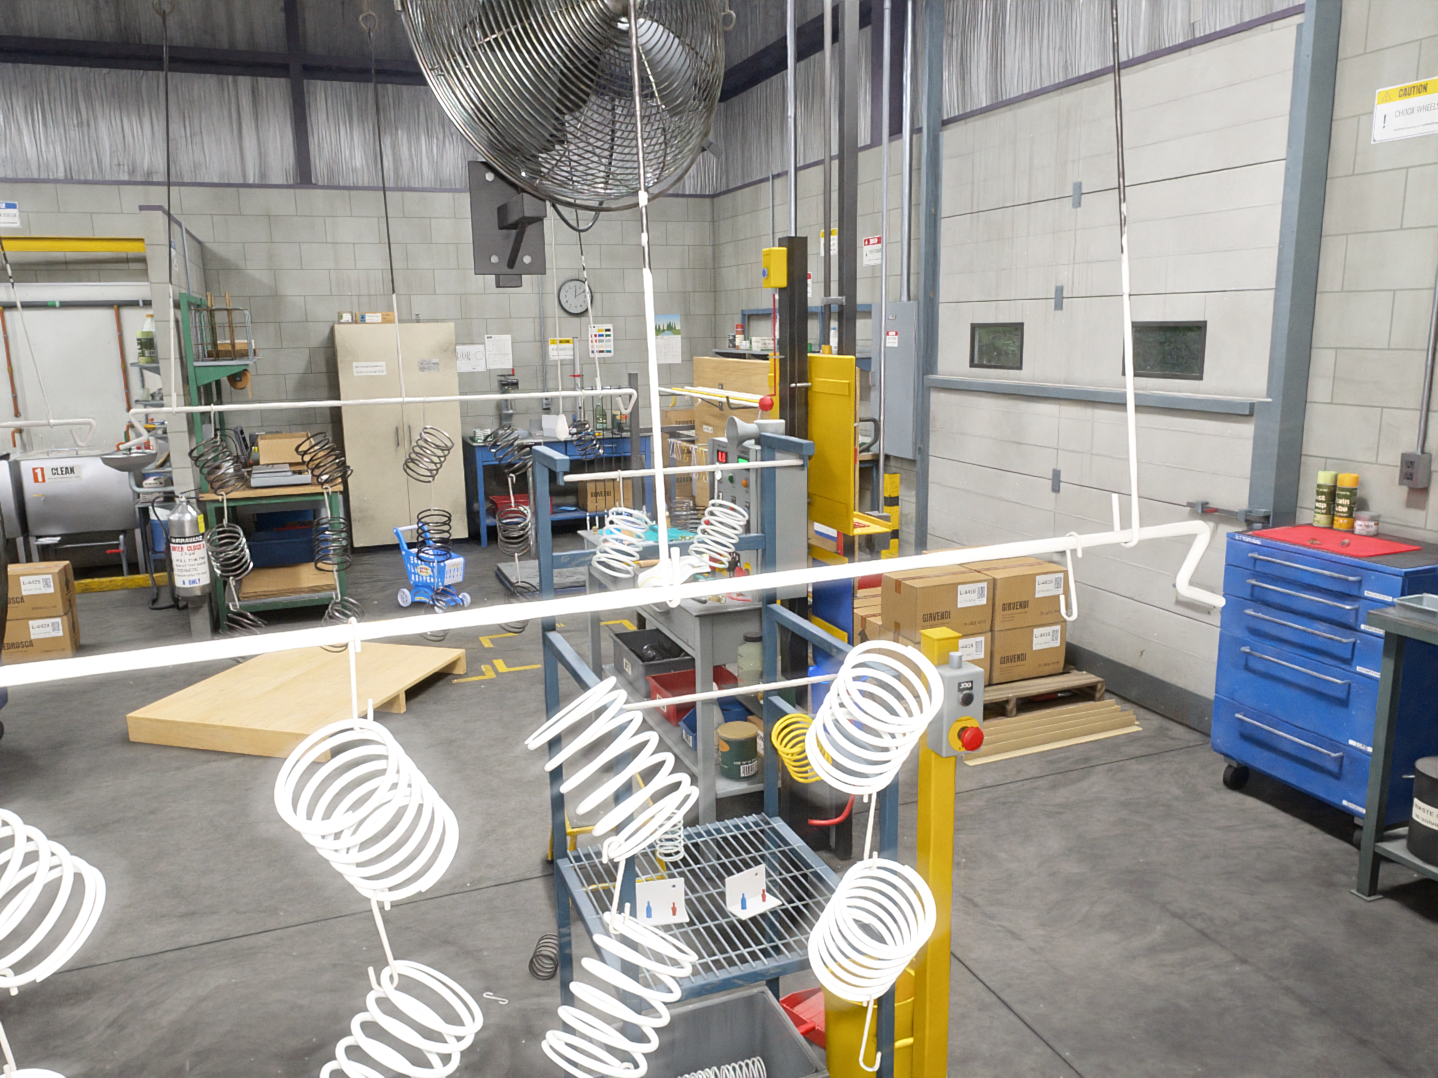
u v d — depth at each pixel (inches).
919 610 183.02
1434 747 136.07
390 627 27.25
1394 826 146.04
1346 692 136.90
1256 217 162.33
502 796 160.89
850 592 109.08
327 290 335.43
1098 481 197.29
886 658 34.09
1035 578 190.78
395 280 342.02
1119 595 195.04
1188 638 180.12
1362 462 152.68
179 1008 112.01
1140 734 179.66
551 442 341.75
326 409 341.58
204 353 274.79
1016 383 217.33
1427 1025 105.46
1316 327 157.65
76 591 291.72
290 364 335.45
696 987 69.39
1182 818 149.57
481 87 52.97
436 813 28.68
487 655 229.86
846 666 32.45
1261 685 149.28
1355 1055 101.43
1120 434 190.89
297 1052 104.82
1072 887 132.15
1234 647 153.13
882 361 130.16
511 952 120.82
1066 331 204.59
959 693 71.45
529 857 142.30
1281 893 129.84
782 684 73.55
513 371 349.17
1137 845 142.24
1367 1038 103.75
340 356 322.95
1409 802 136.26
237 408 90.37
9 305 304.76
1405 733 133.58
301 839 148.59
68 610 235.29
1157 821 148.84
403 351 329.13
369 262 338.32
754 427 108.26
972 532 236.50
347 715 182.29
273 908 131.01
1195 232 173.47
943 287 241.88
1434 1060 100.54
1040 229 209.03
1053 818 150.34
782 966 71.50
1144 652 190.09
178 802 161.06
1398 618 119.65
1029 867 137.14
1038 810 152.86
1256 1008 108.54
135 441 88.44
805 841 122.03
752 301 350.16
